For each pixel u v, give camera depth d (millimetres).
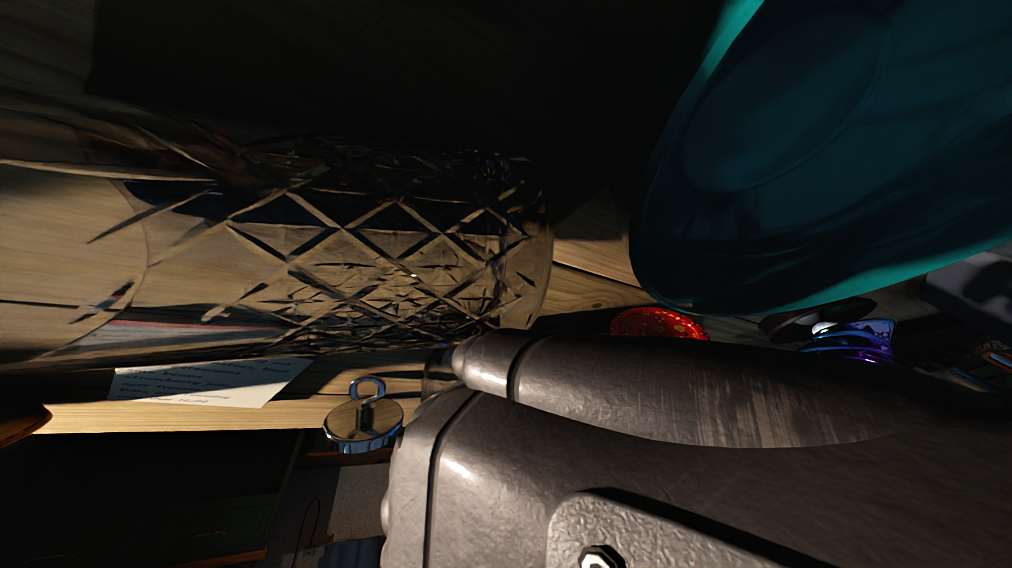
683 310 132
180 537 1084
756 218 167
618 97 120
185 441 1610
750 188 161
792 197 161
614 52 108
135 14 84
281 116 108
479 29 97
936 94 123
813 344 193
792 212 164
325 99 106
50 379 216
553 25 99
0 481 1038
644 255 137
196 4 84
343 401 330
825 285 152
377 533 1660
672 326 231
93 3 81
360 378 278
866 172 148
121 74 93
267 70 97
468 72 106
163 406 276
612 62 110
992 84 117
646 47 108
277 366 233
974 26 105
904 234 145
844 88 125
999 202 127
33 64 88
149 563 1013
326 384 290
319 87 103
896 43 113
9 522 962
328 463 1708
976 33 107
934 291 298
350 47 96
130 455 1480
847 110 133
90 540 998
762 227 168
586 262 200
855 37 110
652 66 81
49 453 1214
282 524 1527
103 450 1368
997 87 117
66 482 1199
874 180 149
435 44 98
